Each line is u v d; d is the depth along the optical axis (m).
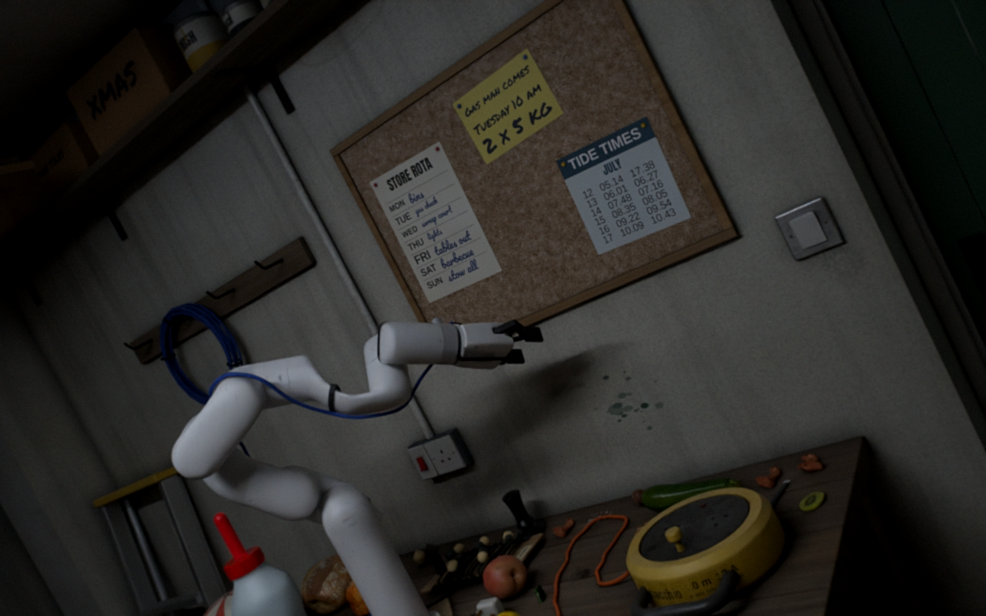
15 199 2.215
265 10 1.588
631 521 1.621
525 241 1.680
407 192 1.779
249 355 2.189
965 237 1.518
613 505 1.746
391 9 1.674
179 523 2.393
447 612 1.609
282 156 1.902
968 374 1.527
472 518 1.993
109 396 2.546
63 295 2.498
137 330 2.381
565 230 1.630
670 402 1.648
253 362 2.190
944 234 1.533
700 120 1.453
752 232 1.470
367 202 1.839
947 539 1.473
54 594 2.617
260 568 1.643
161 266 2.247
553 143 1.586
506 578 1.525
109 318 2.426
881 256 1.381
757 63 1.381
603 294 1.645
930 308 1.489
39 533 2.543
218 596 2.406
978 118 1.452
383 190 1.808
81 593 2.534
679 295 1.571
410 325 1.461
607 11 1.461
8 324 2.597
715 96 1.429
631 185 1.538
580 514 1.789
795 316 1.479
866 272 1.400
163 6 1.905
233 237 2.083
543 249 1.666
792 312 1.480
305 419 2.163
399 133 1.744
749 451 1.601
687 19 1.412
